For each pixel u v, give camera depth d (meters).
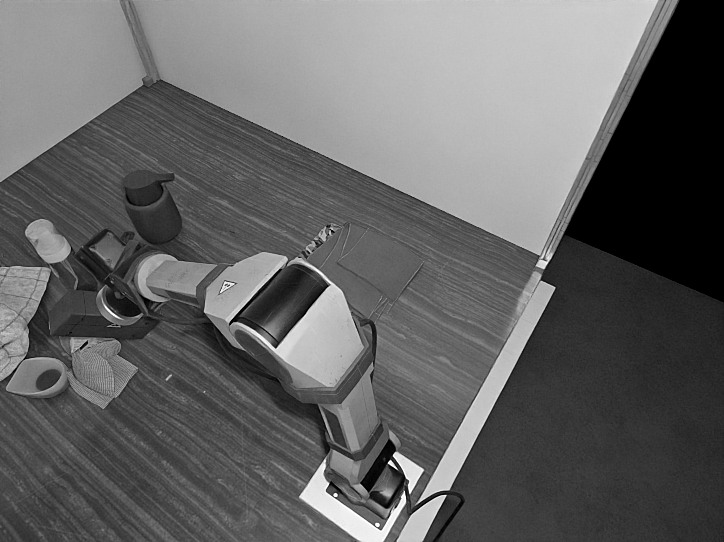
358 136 1.073
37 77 1.097
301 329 0.438
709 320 1.948
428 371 0.882
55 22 1.078
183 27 1.144
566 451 1.671
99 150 1.189
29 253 1.021
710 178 1.687
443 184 1.033
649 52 0.644
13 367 0.873
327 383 0.455
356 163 1.137
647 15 0.635
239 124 1.243
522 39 0.741
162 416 0.836
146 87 1.323
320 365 0.449
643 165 1.778
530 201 0.939
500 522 1.552
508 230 1.021
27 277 0.966
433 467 0.792
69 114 1.195
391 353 0.900
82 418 0.834
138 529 0.742
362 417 0.533
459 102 0.876
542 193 0.912
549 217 0.940
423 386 0.866
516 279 0.990
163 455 0.801
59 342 0.911
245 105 1.216
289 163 1.168
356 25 0.884
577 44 0.704
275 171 1.153
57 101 1.157
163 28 1.187
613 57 0.690
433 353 0.901
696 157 1.663
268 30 1.007
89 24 1.140
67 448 0.807
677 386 1.799
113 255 0.665
